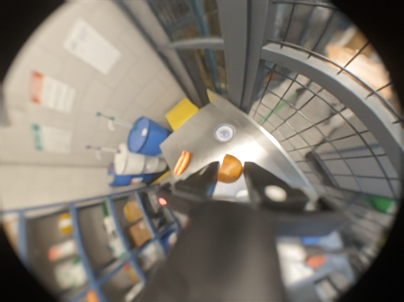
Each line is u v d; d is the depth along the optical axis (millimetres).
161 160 1316
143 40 315
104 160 1053
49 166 424
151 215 1330
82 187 699
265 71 552
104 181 1022
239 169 101
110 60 314
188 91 947
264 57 83
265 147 270
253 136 301
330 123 582
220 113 390
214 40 119
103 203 721
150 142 714
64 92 251
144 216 941
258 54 85
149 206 1371
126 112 748
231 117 357
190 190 63
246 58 105
